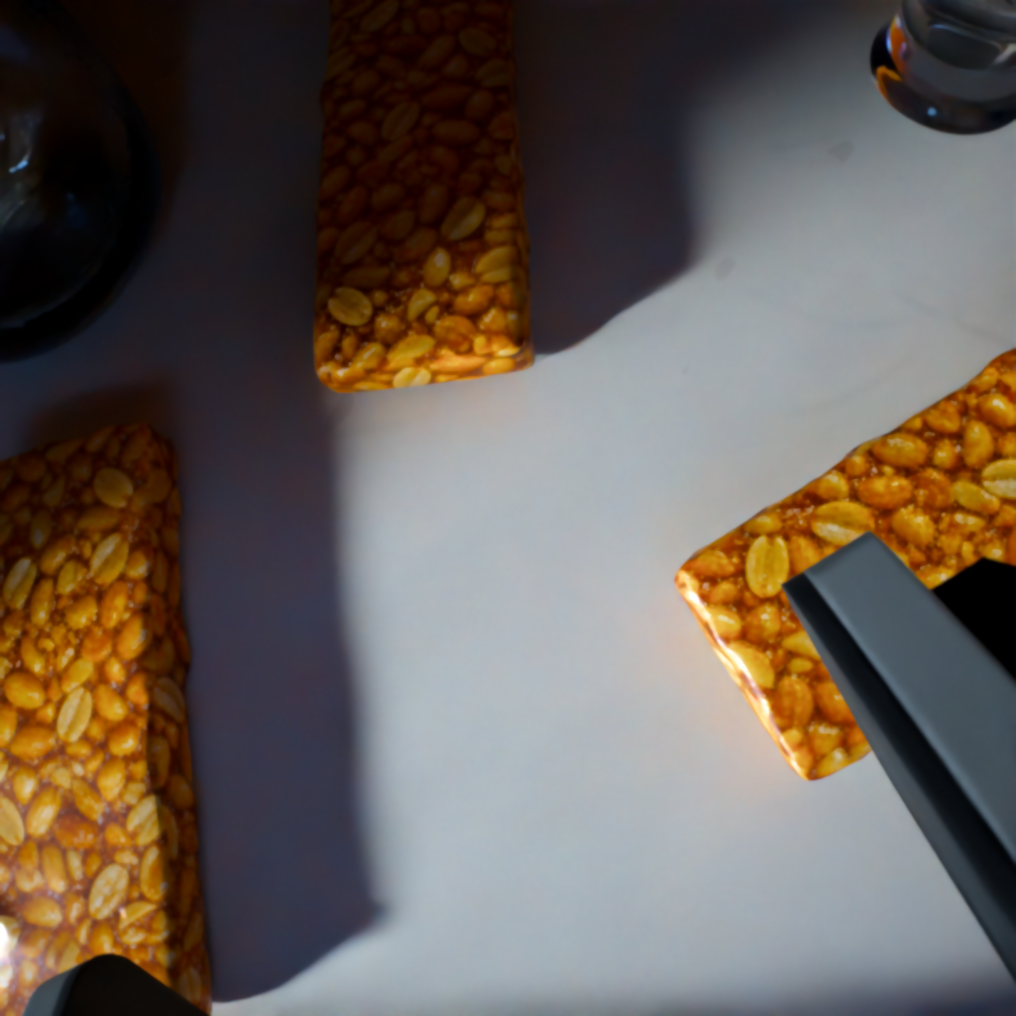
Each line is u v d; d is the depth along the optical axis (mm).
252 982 150
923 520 136
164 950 140
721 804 144
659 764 148
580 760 150
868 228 166
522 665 157
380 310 163
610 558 159
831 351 161
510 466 167
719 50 183
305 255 188
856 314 162
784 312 165
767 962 136
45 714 155
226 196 197
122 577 159
